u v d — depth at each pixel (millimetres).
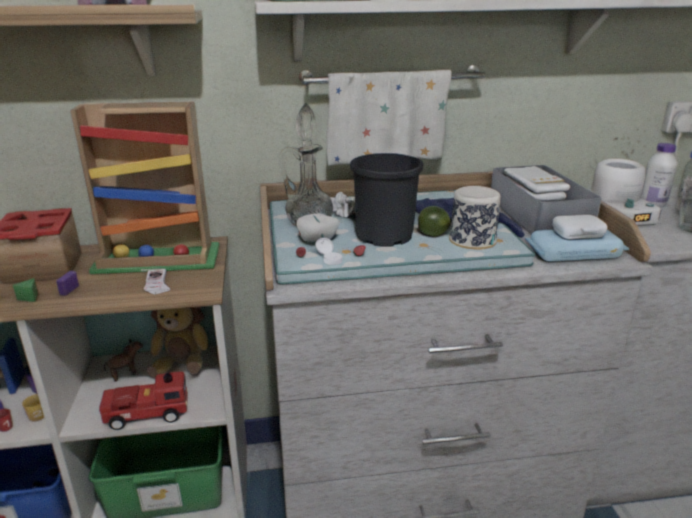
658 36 1602
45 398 1386
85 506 1604
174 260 1443
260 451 1973
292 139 1577
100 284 1390
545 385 1398
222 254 1540
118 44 1414
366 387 1321
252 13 1428
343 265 1224
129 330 1735
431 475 1474
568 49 1562
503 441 1459
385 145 1538
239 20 1430
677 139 1697
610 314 1332
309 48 1482
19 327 1297
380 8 1278
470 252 1272
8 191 1528
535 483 1543
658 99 1682
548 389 1405
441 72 1487
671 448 1650
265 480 1857
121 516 1625
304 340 1241
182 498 1629
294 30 1392
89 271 1433
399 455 1428
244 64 1476
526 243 1396
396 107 1507
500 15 1516
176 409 1478
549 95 1629
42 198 1548
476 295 1256
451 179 1659
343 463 1412
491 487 1526
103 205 1472
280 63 1487
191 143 1365
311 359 1265
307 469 1404
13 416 1513
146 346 1767
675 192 1723
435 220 1313
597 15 1423
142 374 1669
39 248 1375
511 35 1542
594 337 1355
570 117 1667
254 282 1748
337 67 1512
